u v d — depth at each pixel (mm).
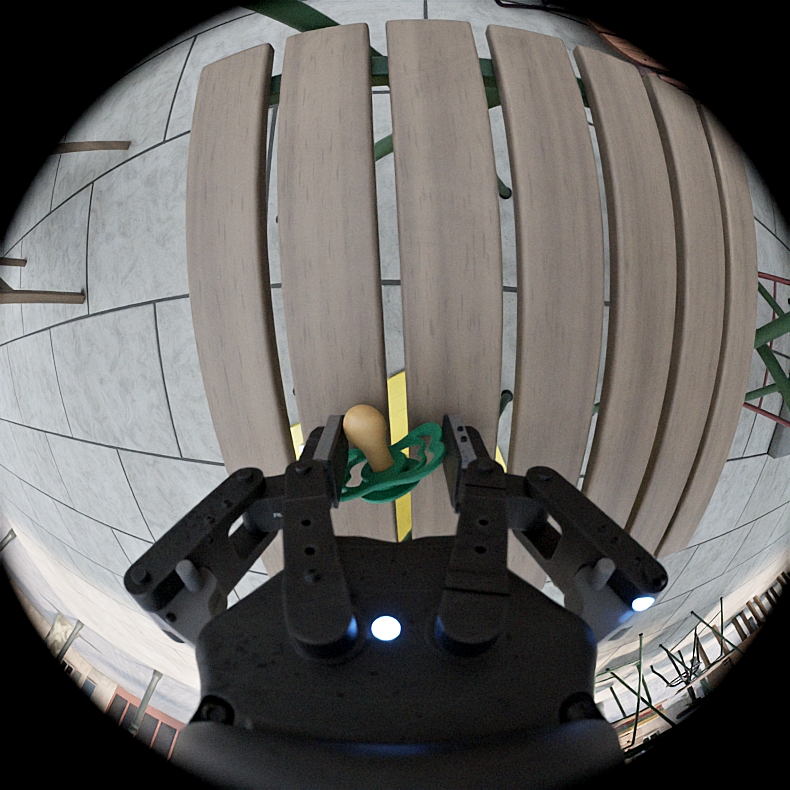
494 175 112
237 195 116
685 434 151
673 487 165
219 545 74
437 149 108
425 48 85
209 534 71
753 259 103
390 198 510
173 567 58
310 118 102
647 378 140
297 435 667
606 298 551
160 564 58
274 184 497
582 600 59
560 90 89
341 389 148
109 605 1267
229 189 114
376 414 128
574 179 108
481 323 135
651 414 147
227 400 152
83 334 605
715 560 891
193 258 126
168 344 616
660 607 990
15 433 785
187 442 706
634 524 177
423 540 76
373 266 129
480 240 122
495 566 59
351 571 66
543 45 76
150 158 446
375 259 128
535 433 153
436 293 132
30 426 753
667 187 101
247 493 87
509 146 110
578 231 117
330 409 152
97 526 904
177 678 1759
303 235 124
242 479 91
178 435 700
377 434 127
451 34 80
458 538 68
